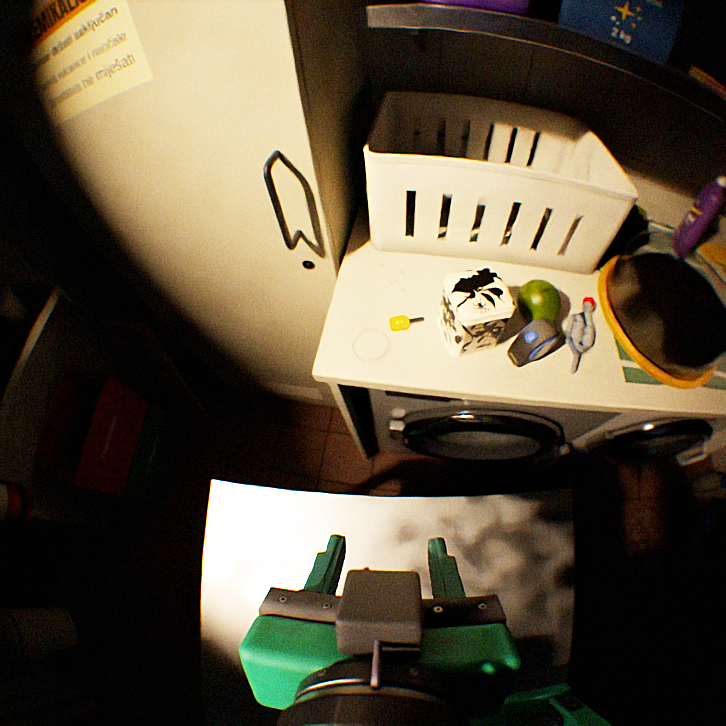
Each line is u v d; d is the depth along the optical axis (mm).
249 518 447
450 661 87
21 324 567
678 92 230
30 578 888
